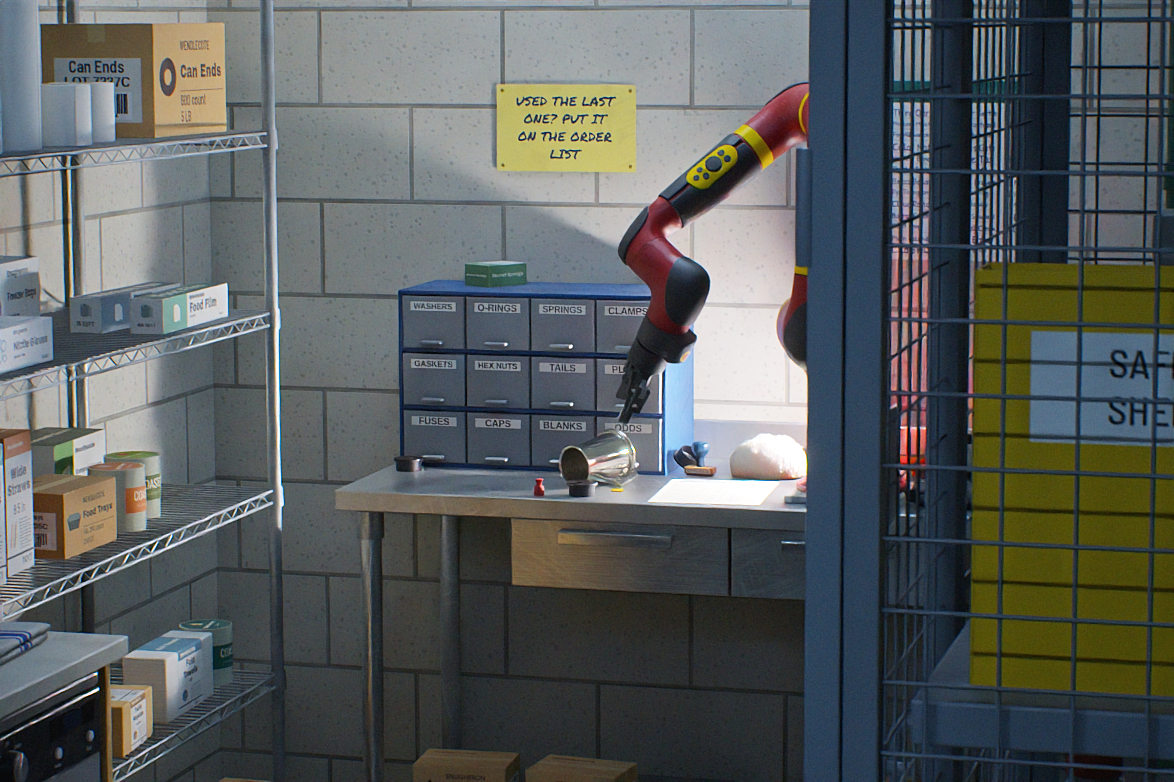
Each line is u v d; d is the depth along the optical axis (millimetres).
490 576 6192
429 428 5896
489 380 5849
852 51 1926
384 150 6137
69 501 4799
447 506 5556
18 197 5381
